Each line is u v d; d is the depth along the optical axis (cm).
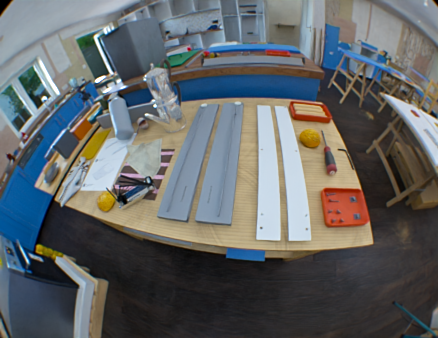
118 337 62.2
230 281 89.2
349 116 167.9
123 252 106.6
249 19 255.5
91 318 60.4
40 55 88.7
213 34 300.9
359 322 50.0
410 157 69.6
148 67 77.9
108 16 191.8
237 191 39.3
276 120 53.5
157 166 47.3
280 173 40.5
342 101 183.9
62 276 59.2
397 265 62.3
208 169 42.4
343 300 65.2
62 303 44.7
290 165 40.3
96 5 107.2
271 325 67.6
